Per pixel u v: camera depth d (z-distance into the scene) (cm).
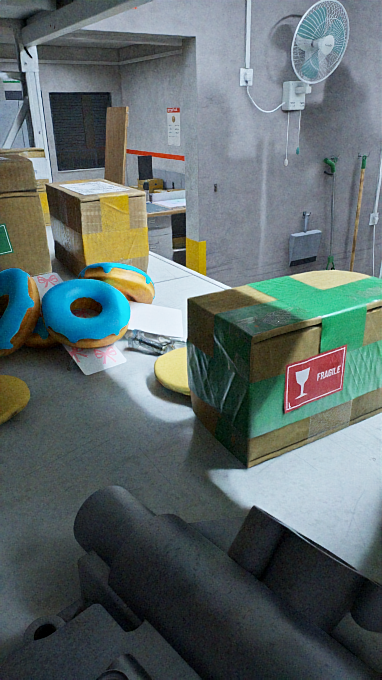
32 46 122.7
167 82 837.8
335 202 344.5
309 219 337.0
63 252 86.2
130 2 75.7
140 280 59.5
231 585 21.2
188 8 245.5
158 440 40.7
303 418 38.0
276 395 35.6
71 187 81.3
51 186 83.3
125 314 54.1
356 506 33.6
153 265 86.5
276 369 34.8
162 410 44.7
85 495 35.0
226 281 317.4
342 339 37.1
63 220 81.0
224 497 34.6
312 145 316.5
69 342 51.5
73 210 74.4
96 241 74.5
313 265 354.4
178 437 41.0
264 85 283.1
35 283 54.7
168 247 501.1
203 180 283.3
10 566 29.6
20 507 34.1
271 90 286.6
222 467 37.5
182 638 20.4
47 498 34.8
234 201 299.5
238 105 278.7
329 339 36.3
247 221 309.8
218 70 265.1
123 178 458.6
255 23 267.1
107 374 51.0
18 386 45.9
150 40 714.7
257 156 297.1
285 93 288.7
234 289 41.2
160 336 57.1
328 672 17.9
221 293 40.4
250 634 19.3
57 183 86.1
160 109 876.6
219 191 291.4
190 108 271.2
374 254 386.0
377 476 36.2
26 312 52.1
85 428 42.4
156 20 239.4
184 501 34.3
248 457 36.8
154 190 894.8
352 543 30.7
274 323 34.4
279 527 23.4
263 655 18.6
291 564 21.9
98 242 74.7
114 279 58.1
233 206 300.4
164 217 487.1
